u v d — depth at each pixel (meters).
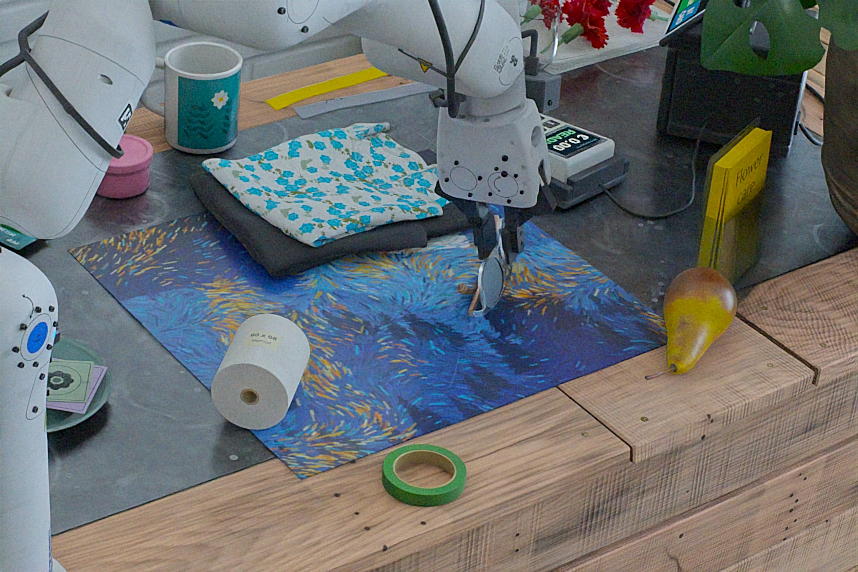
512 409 1.791
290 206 1.982
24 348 1.343
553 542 1.809
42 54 1.370
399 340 1.867
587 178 2.101
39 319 1.346
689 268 2.022
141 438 1.709
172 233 1.994
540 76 1.947
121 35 1.370
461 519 1.659
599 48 2.424
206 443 1.711
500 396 1.804
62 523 1.603
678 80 2.219
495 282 1.930
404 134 2.213
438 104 1.861
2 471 1.394
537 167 1.892
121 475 1.663
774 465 1.976
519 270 1.989
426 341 1.869
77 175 1.363
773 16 1.854
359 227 1.977
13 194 1.350
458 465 1.693
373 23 1.632
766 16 1.861
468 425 1.765
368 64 2.354
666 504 1.890
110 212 2.021
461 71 1.678
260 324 1.748
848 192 2.037
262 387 1.705
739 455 1.927
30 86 1.364
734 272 1.991
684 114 2.238
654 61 2.427
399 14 1.632
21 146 1.349
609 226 2.080
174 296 1.898
